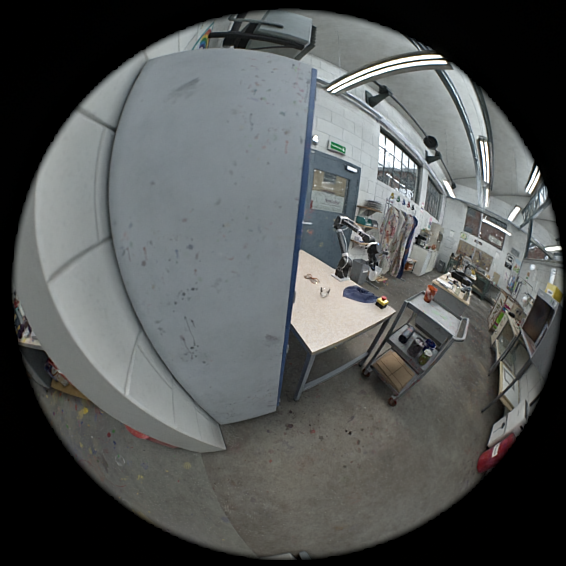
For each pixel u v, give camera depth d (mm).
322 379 1032
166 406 288
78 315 88
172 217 242
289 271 422
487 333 1505
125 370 181
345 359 1444
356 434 767
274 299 445
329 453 654
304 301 1064
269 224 339
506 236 1725
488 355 1036
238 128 205
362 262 3009
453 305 1321
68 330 60
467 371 986
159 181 195
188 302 338
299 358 1441
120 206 171
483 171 700
